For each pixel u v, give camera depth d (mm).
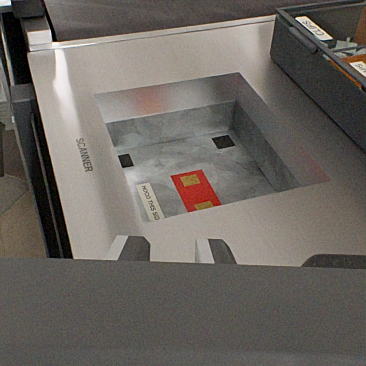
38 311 54
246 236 398
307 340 50
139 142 617
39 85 563
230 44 651
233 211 419
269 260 380
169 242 391
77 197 427
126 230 400
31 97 617
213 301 58
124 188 437
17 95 619
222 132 650
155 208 540
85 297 57
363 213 421
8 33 922
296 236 399
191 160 604
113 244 121
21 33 924
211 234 398
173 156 609
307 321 54
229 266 68
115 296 58
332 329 53
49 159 682
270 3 752
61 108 529
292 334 51
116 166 460
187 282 62
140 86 567
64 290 59
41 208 734
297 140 497
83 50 628
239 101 614
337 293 61
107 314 54
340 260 346
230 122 646
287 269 68
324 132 508
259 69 603
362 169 465
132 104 578
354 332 52
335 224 410
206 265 68
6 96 647
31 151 664
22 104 615
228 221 410
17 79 801
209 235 398
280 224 409
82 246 386
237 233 400
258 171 592
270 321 54
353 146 491
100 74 585
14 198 1652
